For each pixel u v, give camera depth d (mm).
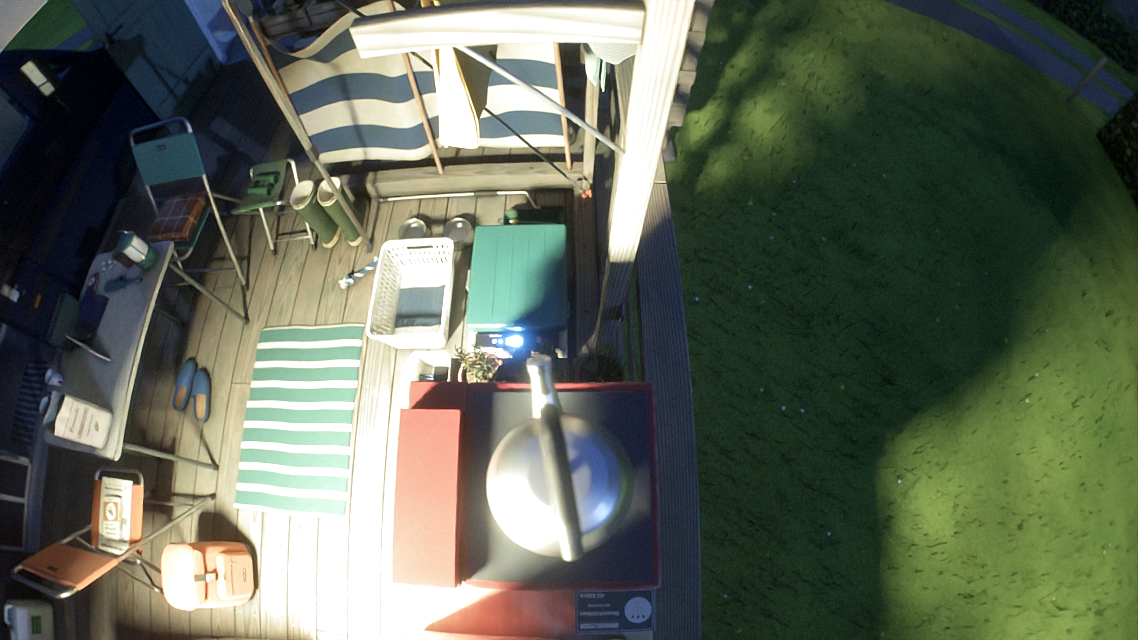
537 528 436
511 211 2206
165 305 2115
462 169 2229
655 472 594
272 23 2249
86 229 2149
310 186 1943
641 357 966
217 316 2086
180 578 1233
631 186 646
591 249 2061
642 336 971
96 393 1214
